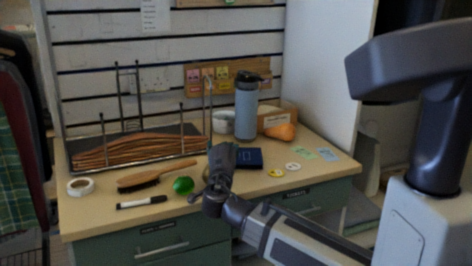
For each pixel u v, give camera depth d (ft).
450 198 1.581
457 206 1.537
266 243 2.910
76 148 4.402
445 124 1.488
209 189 3.150
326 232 2.774
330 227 4.858
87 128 4.858
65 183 3.820
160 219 3.472
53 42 4.331
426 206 1.544
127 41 4.647
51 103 4.568
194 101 5.308
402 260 1.699
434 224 1.498
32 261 6.974
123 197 3.626
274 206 2.924
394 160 7.502
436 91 1.448
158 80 4.861
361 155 6.429
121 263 3.533
